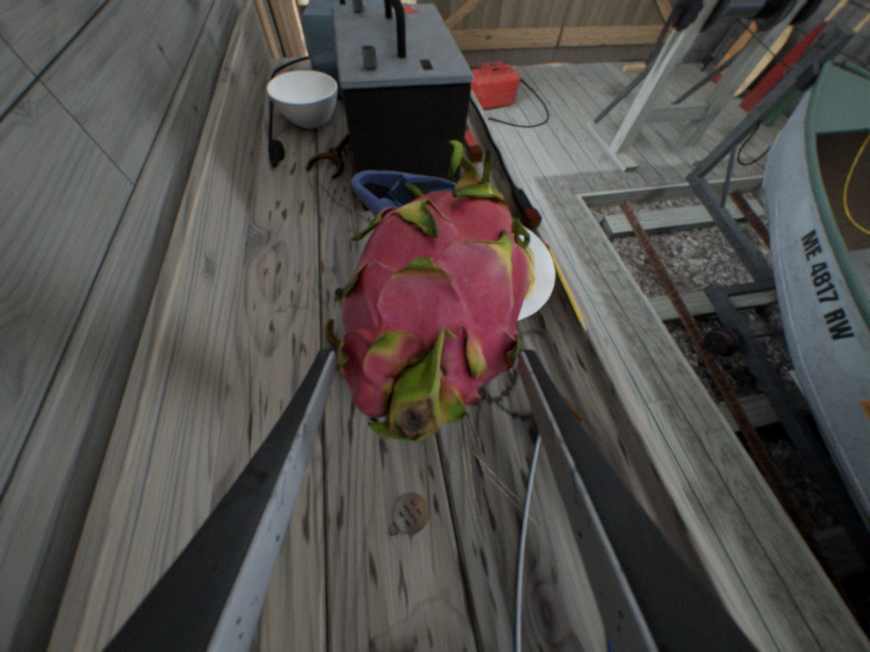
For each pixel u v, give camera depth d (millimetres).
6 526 193
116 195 312
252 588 50
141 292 325
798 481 1501
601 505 58
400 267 97
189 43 499
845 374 1014
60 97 268
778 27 1683
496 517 329
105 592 205
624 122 2070
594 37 2796
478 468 352
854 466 1030
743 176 2175
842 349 1015
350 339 95
